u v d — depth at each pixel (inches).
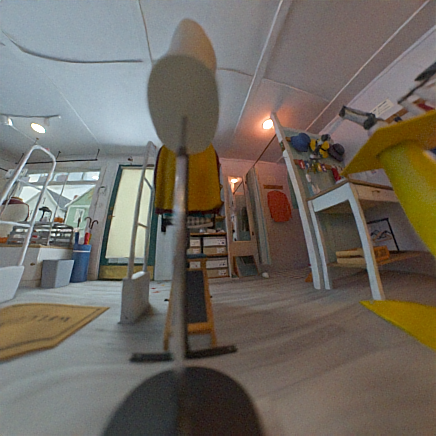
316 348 14.61
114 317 26.66
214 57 19.59
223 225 78.12
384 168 20.81
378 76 41.15
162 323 25.76
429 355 12.54
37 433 8.84
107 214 75.42
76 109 53.29
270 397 9.57
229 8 28.49
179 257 11.65
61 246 56.90
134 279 28.16
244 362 14.60
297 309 27.74
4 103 45.72
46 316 21.73
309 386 10.01
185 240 21.34
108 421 8.44
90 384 10.87
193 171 36.43
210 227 46.65
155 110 16.41
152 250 73.23
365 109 46.88
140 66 41.70
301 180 51.21
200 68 12.02
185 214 22.73
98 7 27.71
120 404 9.23
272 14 29.34
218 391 10.27
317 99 54.40
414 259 34.51
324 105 56.86
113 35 31.91
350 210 45.06
